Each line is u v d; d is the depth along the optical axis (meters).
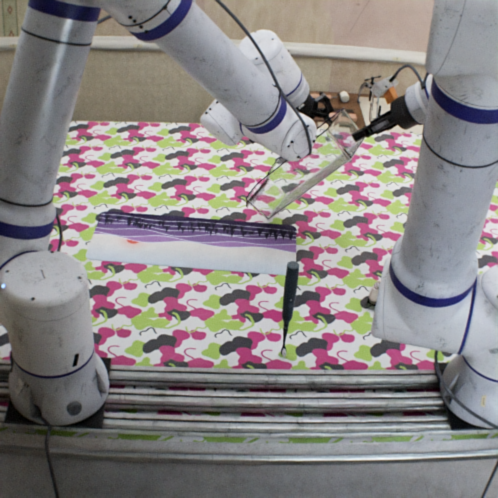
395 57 3.090
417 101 1.677
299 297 1.848
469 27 0.958
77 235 1.993
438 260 1.283
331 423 1.501
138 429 1.473
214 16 2.999
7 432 1.450
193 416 1.488
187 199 2.160
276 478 2.204
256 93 1.482
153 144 2.401
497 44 0.956
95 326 1.720
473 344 1.408
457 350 1.433
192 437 1.483
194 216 2.095
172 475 2.188
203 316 1.773
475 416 1.464
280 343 1.716
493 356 1.416
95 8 1.293
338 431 1.490
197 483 2.171
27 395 1.414
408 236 1.307
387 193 2.252
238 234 2.037
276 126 1.572
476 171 1.124
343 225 2.104
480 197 1.173
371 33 3.053
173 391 1.538
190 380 1.577
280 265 1.941
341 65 3.133
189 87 3.174
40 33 1.270
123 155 2.337
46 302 1.291
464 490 2.188
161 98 3.199
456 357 1.558
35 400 1.424
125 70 3.120
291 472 2.225
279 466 2.241
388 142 2.508
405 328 1.425
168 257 1.939
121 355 1.653
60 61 1.295
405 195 2.250
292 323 1.772
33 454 1.505
